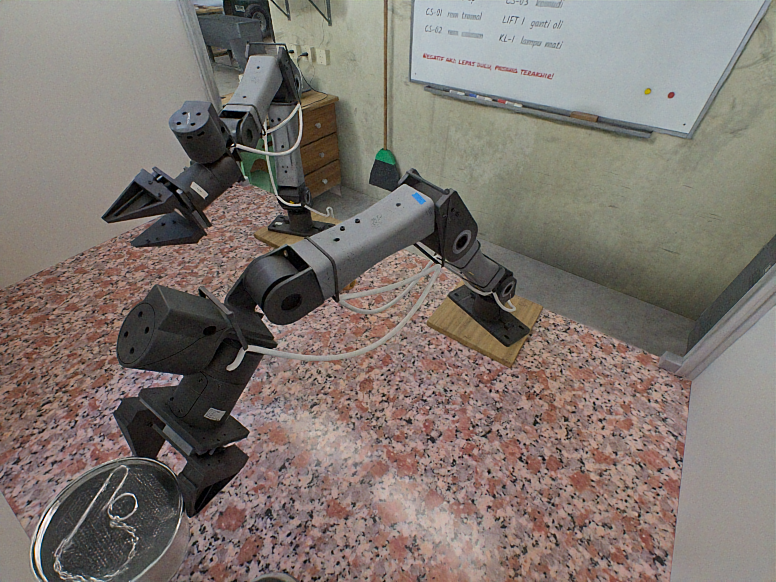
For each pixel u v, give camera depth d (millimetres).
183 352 317
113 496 364
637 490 573
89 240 1003
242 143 641
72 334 790
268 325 814
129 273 938
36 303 857
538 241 2311
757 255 1568
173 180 548
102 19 841
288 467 594
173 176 1119
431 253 2443
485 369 735
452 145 2288
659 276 1997
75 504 353
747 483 440
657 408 676
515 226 2348
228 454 387
